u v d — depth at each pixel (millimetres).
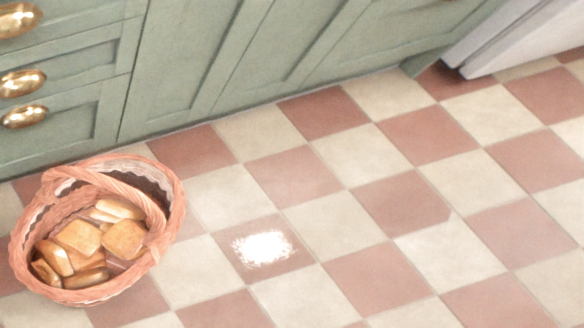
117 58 784
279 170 1234
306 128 1270
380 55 1095
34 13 615
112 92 882
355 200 1199
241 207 1206
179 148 1268
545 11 1031
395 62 1293
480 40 1172
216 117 1274
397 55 1125
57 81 794
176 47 817
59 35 685
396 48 1090
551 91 1274
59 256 1042
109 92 879
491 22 1132
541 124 1244
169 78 911
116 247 1032
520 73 1296
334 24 896
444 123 1257
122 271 1150
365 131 1260
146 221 1159
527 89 1279
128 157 943
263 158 1248
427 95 1286
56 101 852
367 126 1264
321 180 1220
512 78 1292
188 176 1240
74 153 1089
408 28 1022
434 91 1290
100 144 1086
